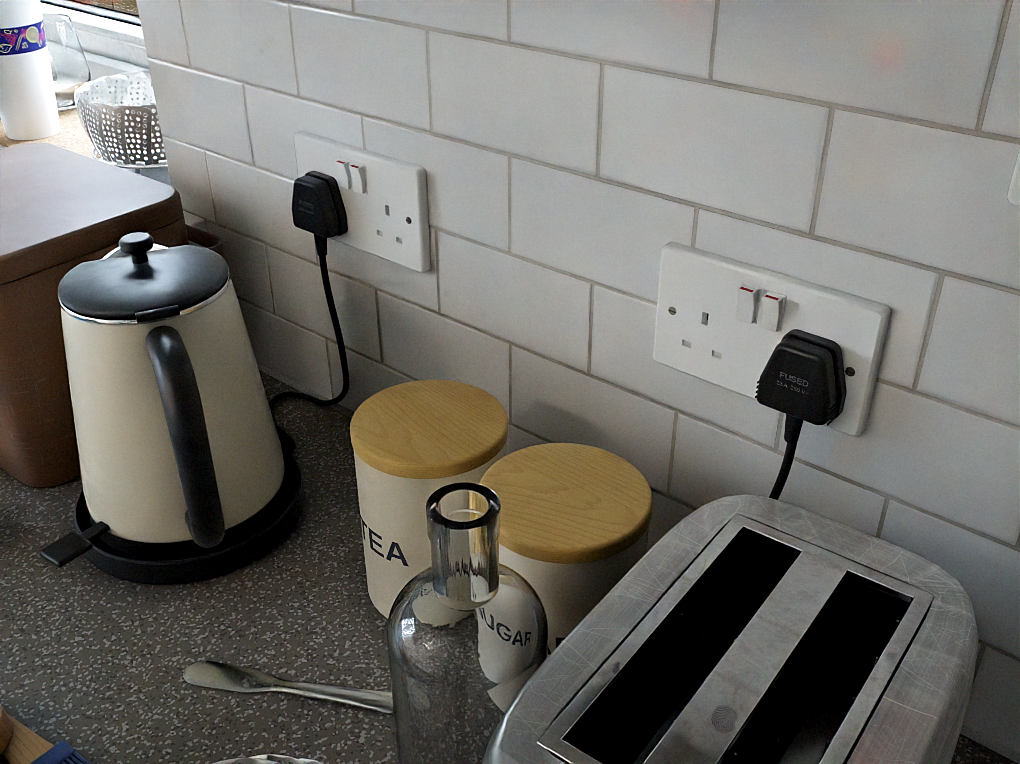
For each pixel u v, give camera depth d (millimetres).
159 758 625
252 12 811
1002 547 571
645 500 605
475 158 716
